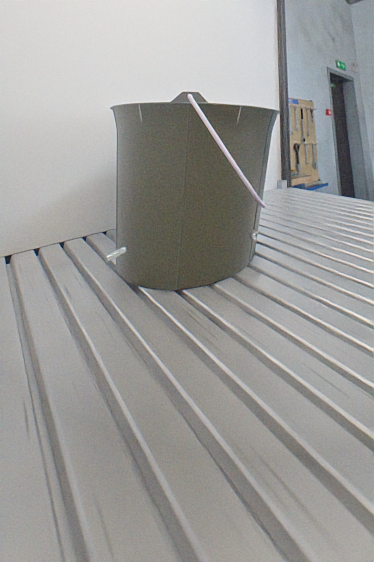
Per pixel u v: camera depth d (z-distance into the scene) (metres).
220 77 0.818
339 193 3.303
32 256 0.394
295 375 0.201
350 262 0.380
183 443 0.156
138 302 0.287
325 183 2.843
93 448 0.153
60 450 0.154
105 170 0.521
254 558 0.114
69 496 0.137
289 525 0.124
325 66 3.866
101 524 0.124
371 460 0.148
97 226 0.491
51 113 0.475
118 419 0.177
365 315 0.268
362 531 0.122
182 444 0.156
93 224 0.487
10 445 0.155
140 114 0.351
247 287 0.316
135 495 0.134
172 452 0.152
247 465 0.146
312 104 3.247
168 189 0.328
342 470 0.144
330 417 0.178
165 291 0.307
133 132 0.357
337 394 0.186
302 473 0.143
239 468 0.146
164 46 0.688
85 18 0.555
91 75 0.540
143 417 0.170
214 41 0.833
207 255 0.324
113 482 0.139
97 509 0.129
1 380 0.196
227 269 0.336
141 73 0.623
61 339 0.235
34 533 0.121
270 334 0.242
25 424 0.166
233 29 0.917
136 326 0.251
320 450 0.153
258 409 0.180
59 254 0.401
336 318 0.263
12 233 0.406
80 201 0.479
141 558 0.114
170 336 0.239
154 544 0.118
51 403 0.180
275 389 0.190
